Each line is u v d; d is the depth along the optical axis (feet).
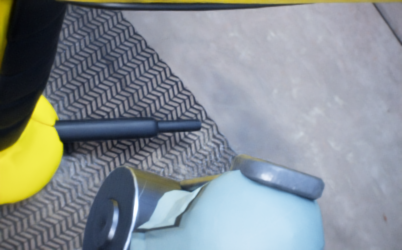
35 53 0.737
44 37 0.721
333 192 1.282
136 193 0.333
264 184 0.283
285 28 1.368
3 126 0.875
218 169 1.212
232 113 1.256
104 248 0.344
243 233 0.273
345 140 1.334
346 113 1.356
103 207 0.354
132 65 1.212
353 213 1.287
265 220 0.274
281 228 0.274
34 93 0.838
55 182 1.097
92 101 1.163
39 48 0.734
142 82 1.209
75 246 1.072
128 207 0.335
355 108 1.369
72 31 1.191
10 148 0.984
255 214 0.275
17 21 0.665
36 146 1.028
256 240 0.272
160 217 0.326
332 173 1.298
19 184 1.022
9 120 0.863
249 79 1.297
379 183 1.332
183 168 1.184
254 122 1.270
